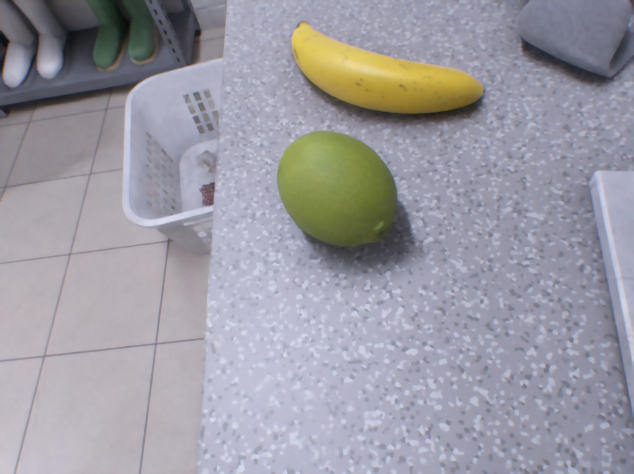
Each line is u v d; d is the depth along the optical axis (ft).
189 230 3.981
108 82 5.781
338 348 0.785
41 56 5.819
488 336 0.757
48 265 4.756
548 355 0.727
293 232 0.921
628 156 0.892
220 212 0.976
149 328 4.200
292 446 0.716
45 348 4.260
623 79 0.994
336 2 1.300
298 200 0.766
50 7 6.118
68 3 6.085
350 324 0.804
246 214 0.963
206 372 0.799
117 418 3.816
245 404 0.760
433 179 0.935
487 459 0.666
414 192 0.926
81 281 4.587
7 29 5.751
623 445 0.650
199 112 5.026
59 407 3.943
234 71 1.212
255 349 0.807
